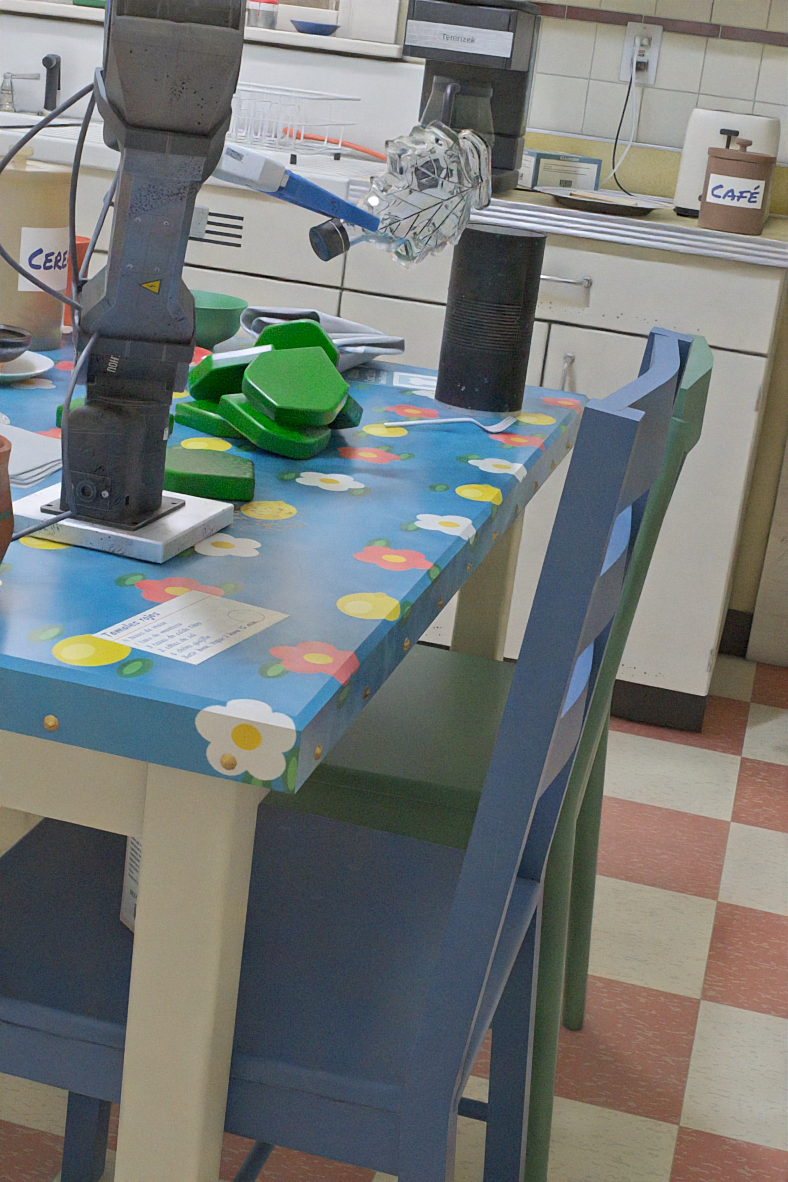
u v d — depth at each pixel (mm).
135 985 1145
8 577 1193
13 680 1048
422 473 1631
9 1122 1860
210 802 1096
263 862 1518
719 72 3404
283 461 1610
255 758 1022
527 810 1130
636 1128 1993
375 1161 1237
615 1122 2000
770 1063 2162
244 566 1283
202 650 1100
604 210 2972
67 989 1282
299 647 1129
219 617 1165
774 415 3557
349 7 3641
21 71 3727
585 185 3330
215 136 1095
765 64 3379
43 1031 1260
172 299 1225
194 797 1098
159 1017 1147
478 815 1139
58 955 1326
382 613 1217
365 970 1362
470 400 1915
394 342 2192
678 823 2832
